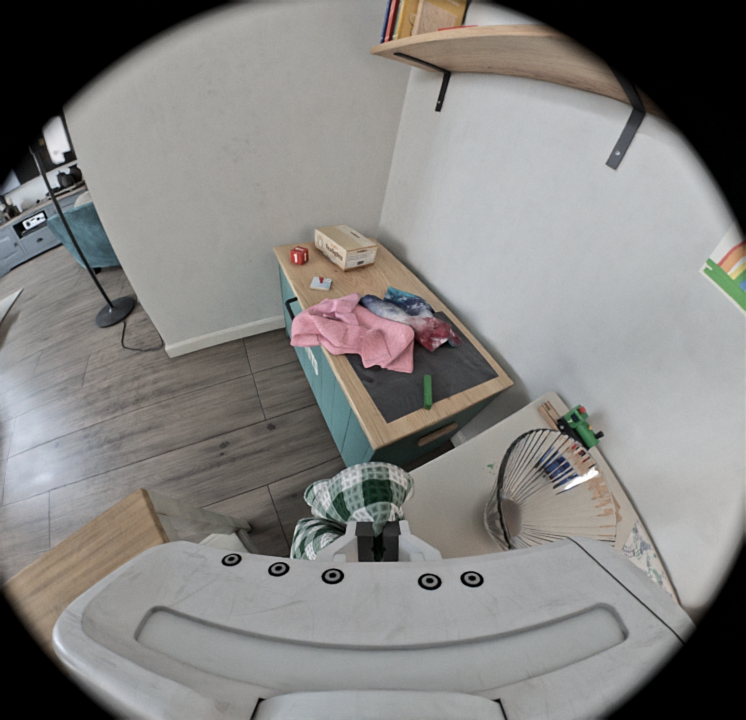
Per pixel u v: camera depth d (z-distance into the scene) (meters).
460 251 0.666
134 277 0.672
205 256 0.763
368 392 0.503
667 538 0.292
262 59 0.336
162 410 0.868
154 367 0.971
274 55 0.337
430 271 0.811
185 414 0.878
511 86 0.298
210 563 0.077
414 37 0.245
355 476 0.158
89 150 0.306
